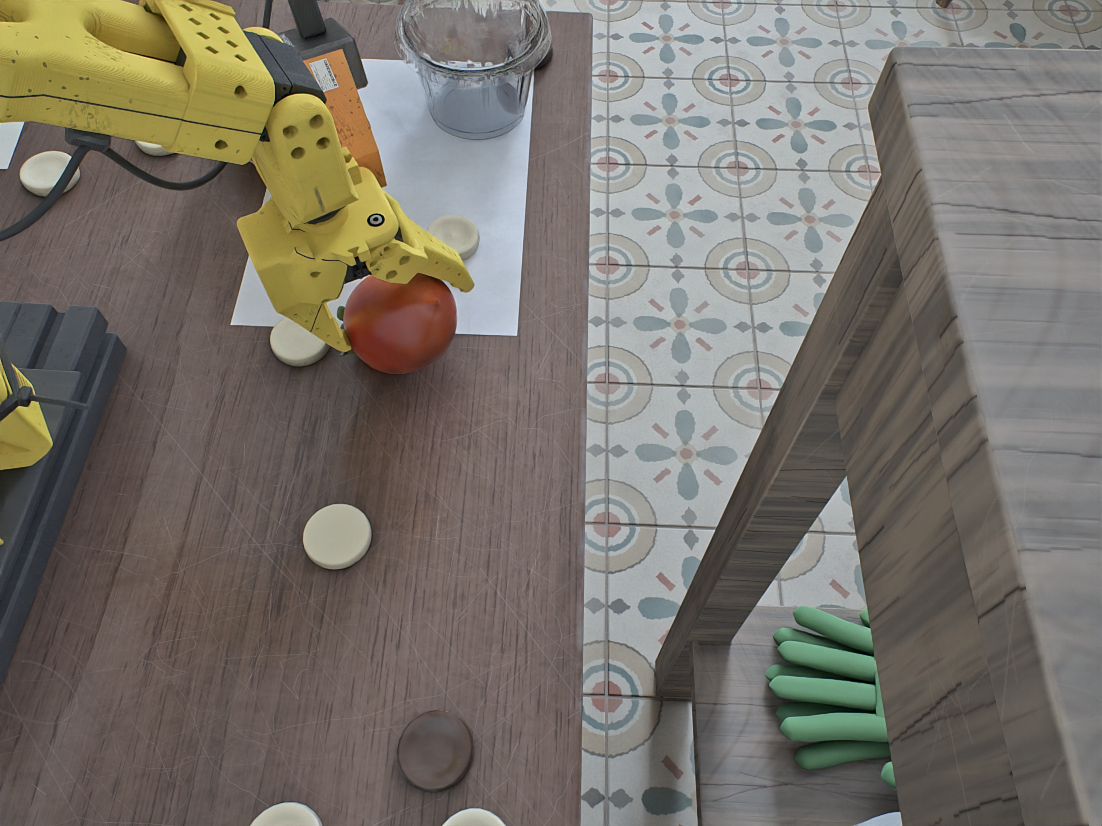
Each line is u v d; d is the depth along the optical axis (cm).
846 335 37.5
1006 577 21.9
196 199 56.4
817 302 123.4
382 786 39.0
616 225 130.1
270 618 42.7
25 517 40.4
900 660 32.6
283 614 42.8
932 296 26.8
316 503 45.8
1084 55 30.9
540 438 48.0
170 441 47.5
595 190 133.6
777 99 144.3
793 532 55.4
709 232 129.7
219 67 28.8
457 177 57.7
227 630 42.4
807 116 142.4
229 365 50.0
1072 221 27.0
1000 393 23.9
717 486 108.7
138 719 40.3
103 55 27.1
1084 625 20.7
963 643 27.8
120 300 52.2
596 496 107.7
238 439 47.6
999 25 154.3
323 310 42.5
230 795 38.8
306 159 32.7
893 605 33.4
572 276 53.7
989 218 27.0
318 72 39.7
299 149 32.7
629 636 99.0
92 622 42.5
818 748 71.0
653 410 114.1
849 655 73.3
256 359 50.3
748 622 77.7
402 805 38.6
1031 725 20.7
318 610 42.9
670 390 115.7
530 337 51.4
